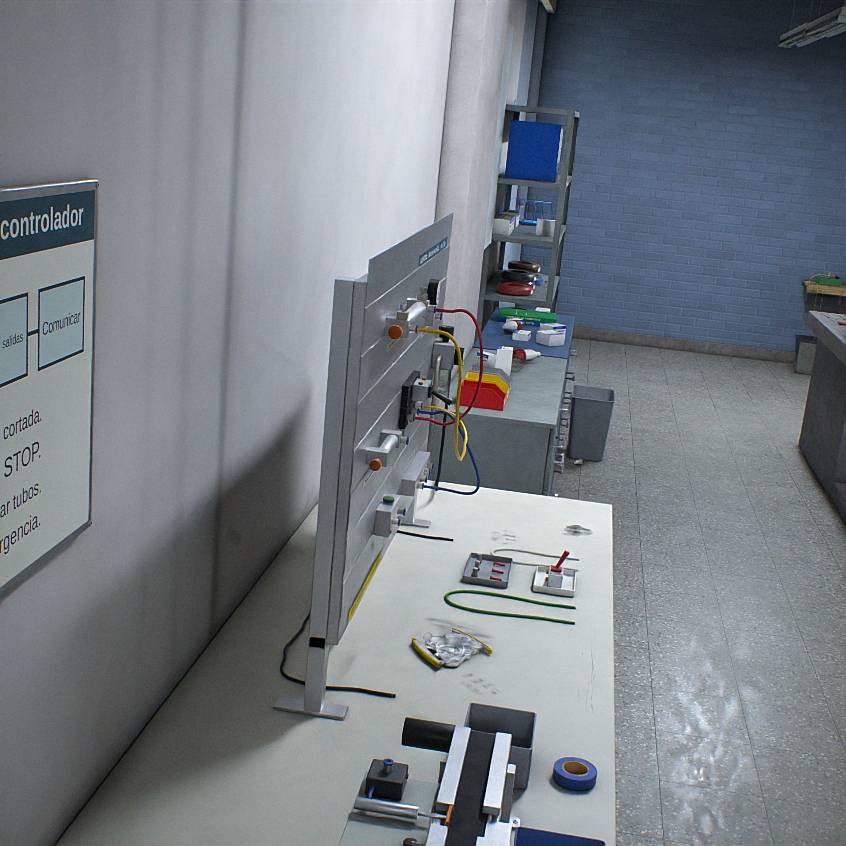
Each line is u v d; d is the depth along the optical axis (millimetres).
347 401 1824
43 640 1458
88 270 1419
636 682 4062
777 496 6343
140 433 1698
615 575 5010
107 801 1674
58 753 1550
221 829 1636
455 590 2512
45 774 1517
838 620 4760
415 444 2578
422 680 2116
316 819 1679
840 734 3837
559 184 6547
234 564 2293
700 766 3562
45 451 1365
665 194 10013
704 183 9944
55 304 1342
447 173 4463
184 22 1664
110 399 1572
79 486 1474
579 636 2359
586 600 2540
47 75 1282
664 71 9776
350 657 2177
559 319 6399
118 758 1781
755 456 7101
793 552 5500
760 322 10153
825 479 6549
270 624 2281
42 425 1349
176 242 1745
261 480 2417
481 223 5136
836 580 5197
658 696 3977
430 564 2657
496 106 5136
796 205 9878
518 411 4319
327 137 2607
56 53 1296
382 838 1487
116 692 1736
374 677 2110
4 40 1183
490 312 7808
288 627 2275
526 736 1908
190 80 1717
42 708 1481
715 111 9793
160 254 1687
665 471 6609
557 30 9823
